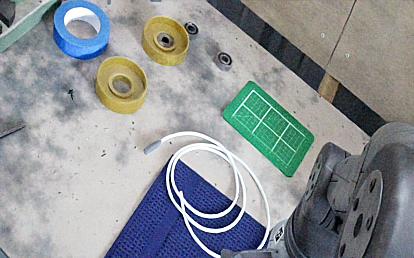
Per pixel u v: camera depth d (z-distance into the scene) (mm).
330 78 1288
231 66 1234
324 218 521
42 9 1118
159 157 1042
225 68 1226
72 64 1099
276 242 636
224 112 1158
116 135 1037
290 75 1300
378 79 1204
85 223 914
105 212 939
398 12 1117
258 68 1276
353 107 1512
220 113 1157
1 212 873
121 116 1067
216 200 1026
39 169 941
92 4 1175
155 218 962
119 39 1182
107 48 1156
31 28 1117
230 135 1132
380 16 1141
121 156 1014
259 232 1017
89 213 927
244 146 1127
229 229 999
